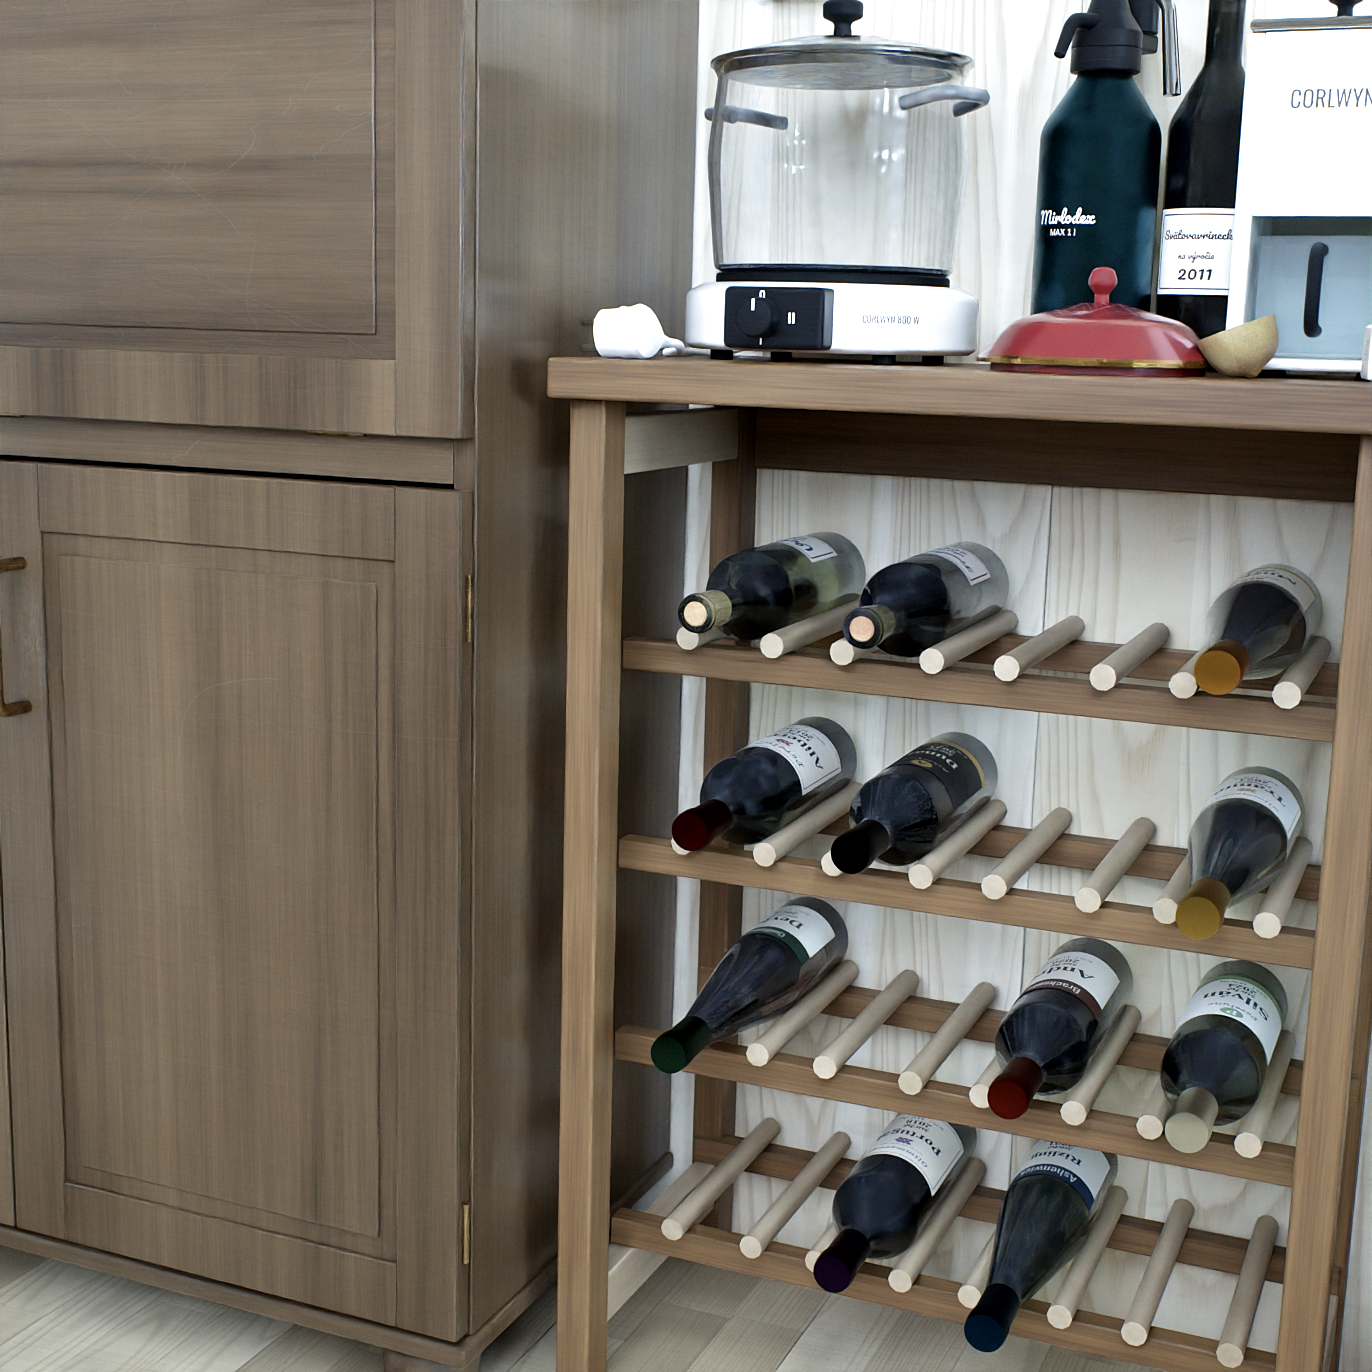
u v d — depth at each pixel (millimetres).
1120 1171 1721
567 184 1498
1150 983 1682
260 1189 1575
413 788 1451
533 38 1426
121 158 1466
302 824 1499
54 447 1562
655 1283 1796
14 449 1579
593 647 1475
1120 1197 1691
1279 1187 1666
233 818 1524
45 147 1493
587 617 1473
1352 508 1552
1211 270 1477
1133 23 1469
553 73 1460
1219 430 1568
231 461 1495
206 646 1508
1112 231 1469
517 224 1431
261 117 1411
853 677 1495
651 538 1712
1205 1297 1708
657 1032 1634
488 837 1483
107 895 1589
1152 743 1647
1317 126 1313
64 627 1561
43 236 1507
